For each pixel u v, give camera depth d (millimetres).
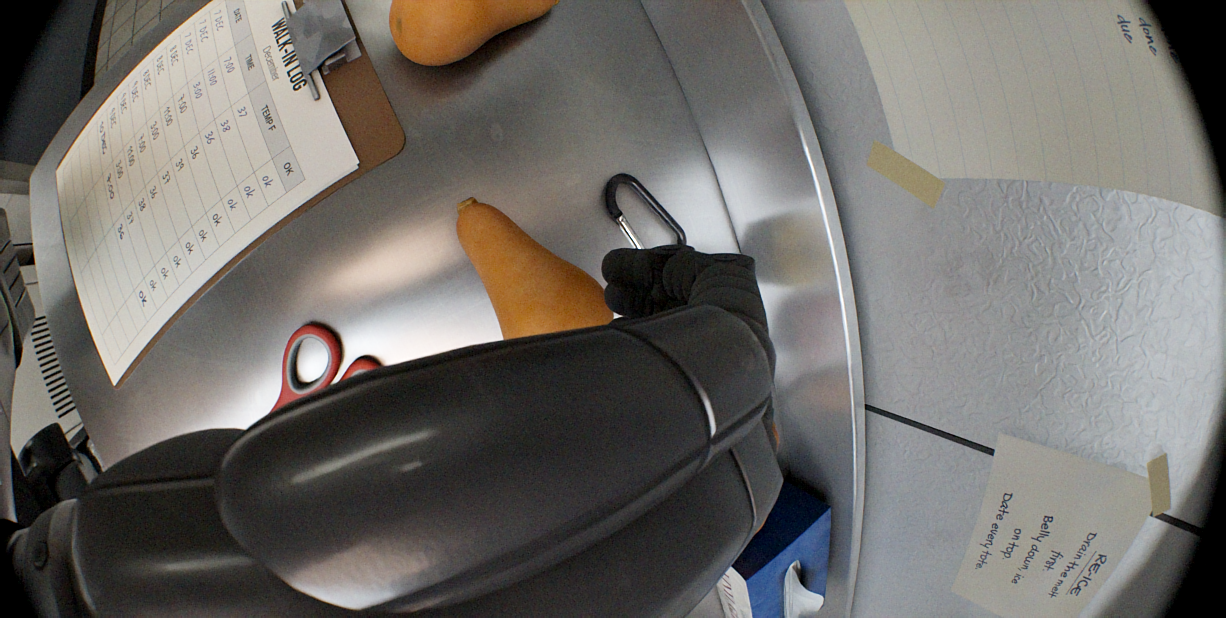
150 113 115
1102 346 85
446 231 235
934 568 257
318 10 152
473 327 252
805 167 222
